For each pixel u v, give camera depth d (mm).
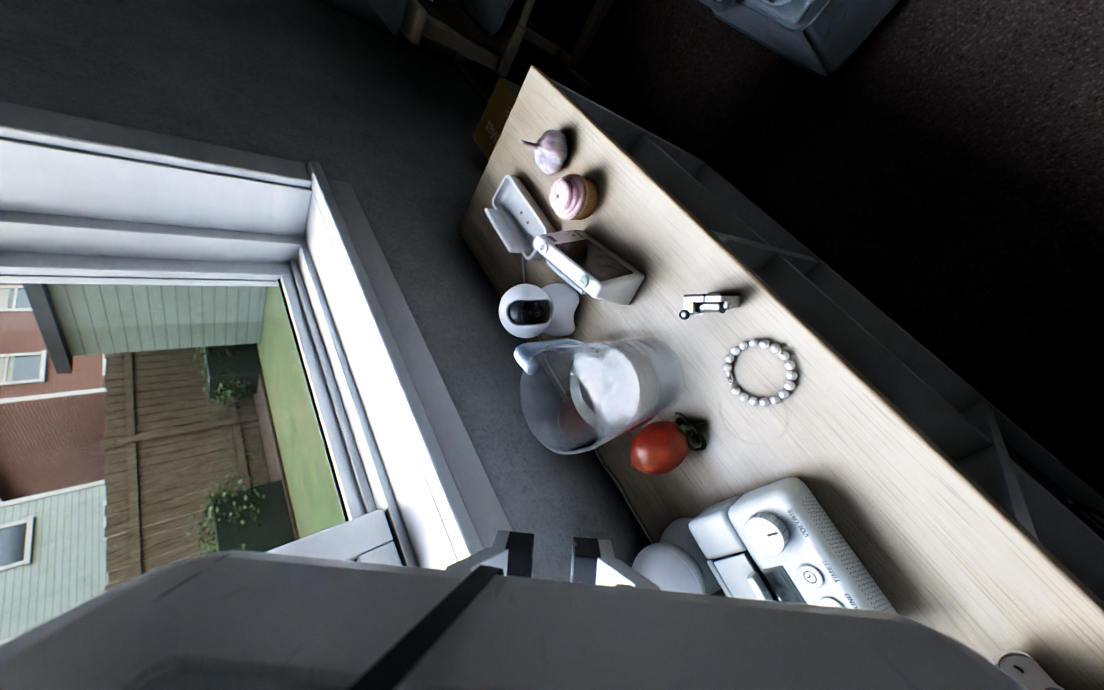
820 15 664
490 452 505
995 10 694
